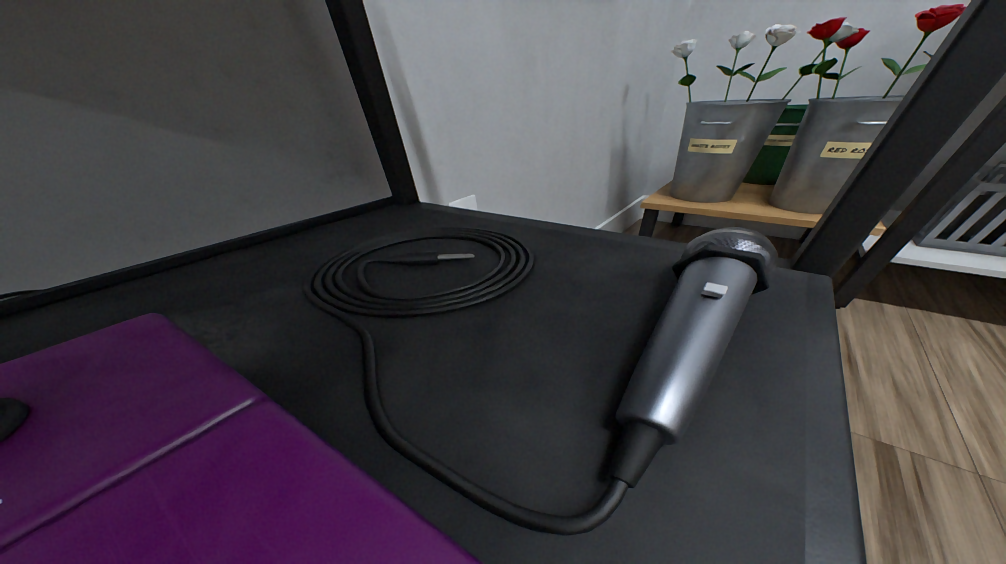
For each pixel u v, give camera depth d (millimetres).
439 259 258
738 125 778
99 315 215
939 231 795
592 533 98
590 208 1070
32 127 221
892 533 448
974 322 827
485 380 153
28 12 204
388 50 381
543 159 733
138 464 71
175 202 290
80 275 263
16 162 221
